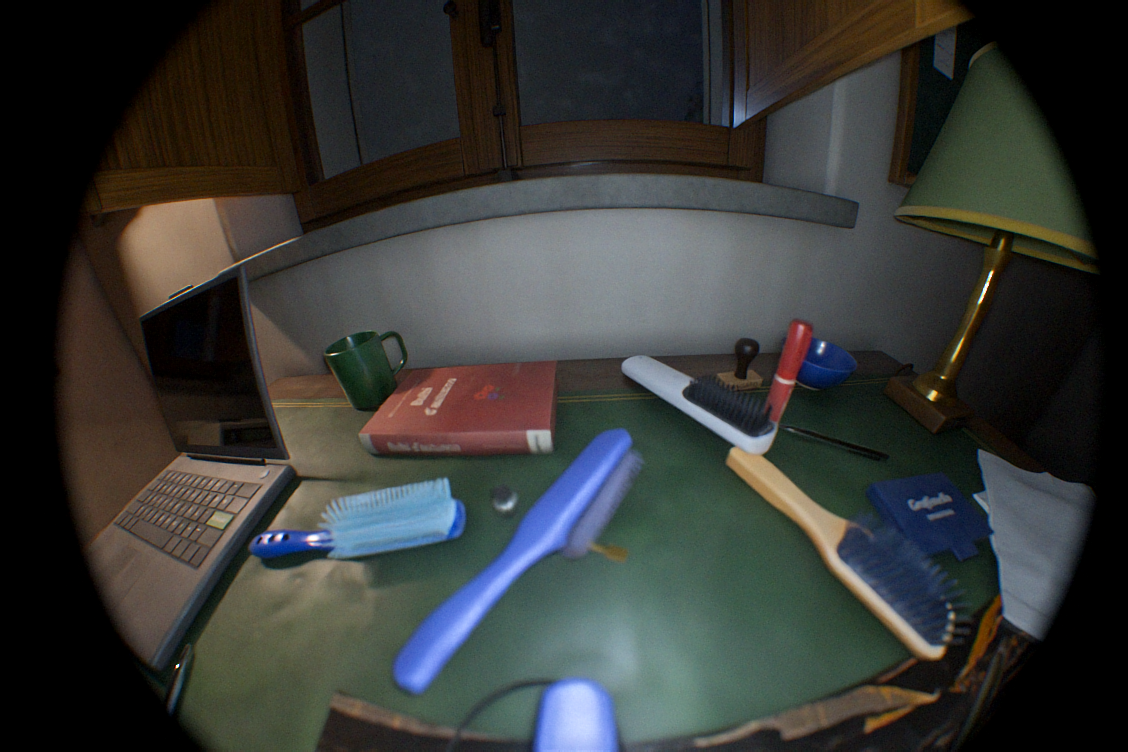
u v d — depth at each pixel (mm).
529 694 105
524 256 369
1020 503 106
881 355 398
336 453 267
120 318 351
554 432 292
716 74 498
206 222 283
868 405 284
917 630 78
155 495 151
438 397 308
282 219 422
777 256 358
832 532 149
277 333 420
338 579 150
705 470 236
